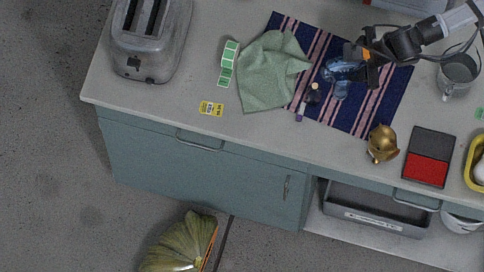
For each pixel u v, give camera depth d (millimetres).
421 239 4057
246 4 3499
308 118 3392
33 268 4139
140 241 4170
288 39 3440
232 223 4192
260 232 4182
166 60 3301
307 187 3709
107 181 4236
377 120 3387
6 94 4335
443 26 3050
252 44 3437
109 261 4148
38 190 4225
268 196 3813
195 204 4092
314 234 4181
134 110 3397
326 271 4141
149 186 4054
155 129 3556
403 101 3409
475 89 3421
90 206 4208
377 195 4109
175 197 4084
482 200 3321
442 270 4144
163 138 3605
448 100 3411
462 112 3400
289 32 3445
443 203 3450
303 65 3410
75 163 4256
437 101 3410
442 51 3457
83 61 4376
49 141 4281
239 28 3476
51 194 4221
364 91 3413
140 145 3716
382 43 3096
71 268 4140
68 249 4160
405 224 3951
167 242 4006
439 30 3051
